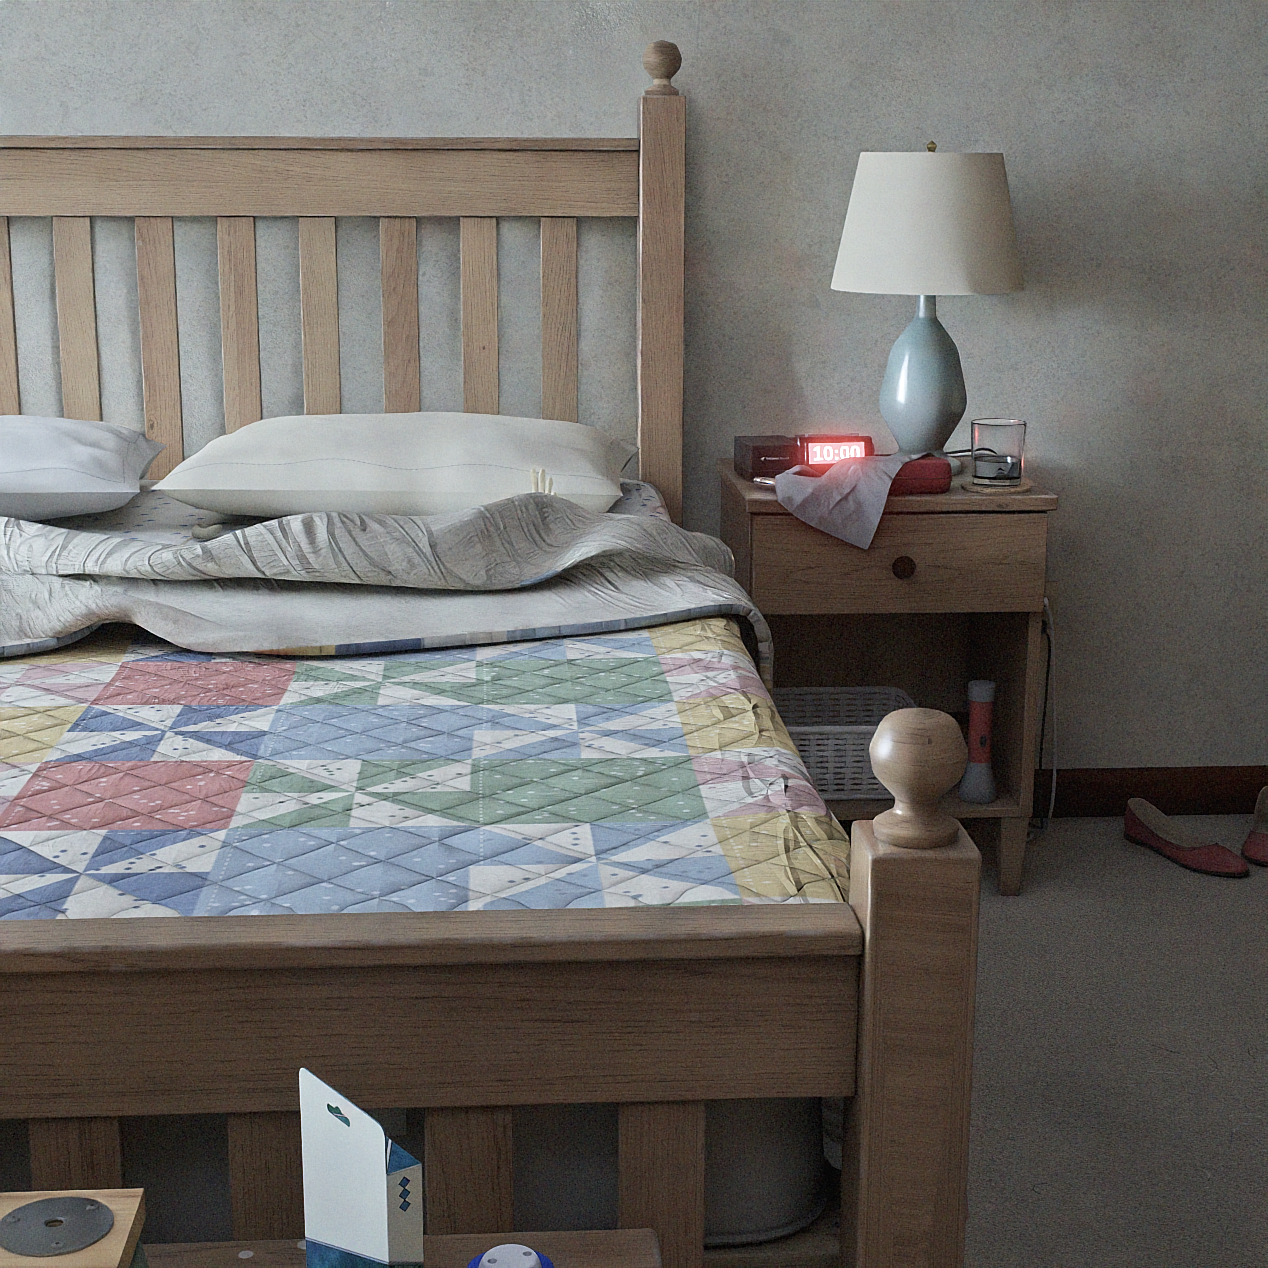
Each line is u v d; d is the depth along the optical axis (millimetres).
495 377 3216
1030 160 3258
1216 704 3488
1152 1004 2732
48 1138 1287
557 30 3164
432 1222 1318
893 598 2972
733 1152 1403
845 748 3089
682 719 1805
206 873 1422
